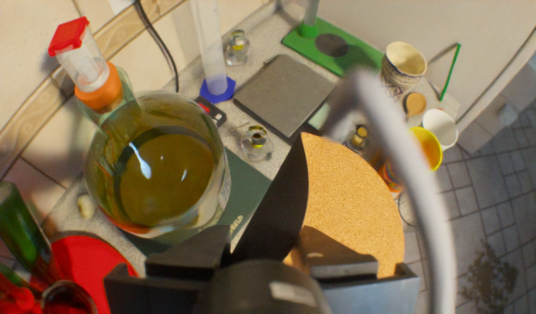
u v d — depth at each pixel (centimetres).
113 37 40.1
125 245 48.6
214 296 9.6
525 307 108.4
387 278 12.4
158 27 47.0
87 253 46.9
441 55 61.5
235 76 64.6
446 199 138.7
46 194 43.8
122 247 48.4
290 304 8.5
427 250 5.8
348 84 5.6
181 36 53.7
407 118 59.7
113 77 22.6
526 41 41.6
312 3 60.0
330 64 65.4
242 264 11.4
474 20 48.1
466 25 50.5
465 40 53.4
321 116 58.5
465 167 146.8
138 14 41.4
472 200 138.4
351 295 11.9
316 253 16.0
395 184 50.7
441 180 143.3
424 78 66.9
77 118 42.7
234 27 65.9
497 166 147.7
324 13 76.5
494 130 125.1
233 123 59.6
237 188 52.7
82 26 17.5
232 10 61.8
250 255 19.7
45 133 37.7
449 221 133.7
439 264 5.7
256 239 20.2
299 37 68.8
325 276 13.0
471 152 148.2
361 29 72.8
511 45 44.8
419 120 61.4
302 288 9.9
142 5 40.8
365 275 13.0
